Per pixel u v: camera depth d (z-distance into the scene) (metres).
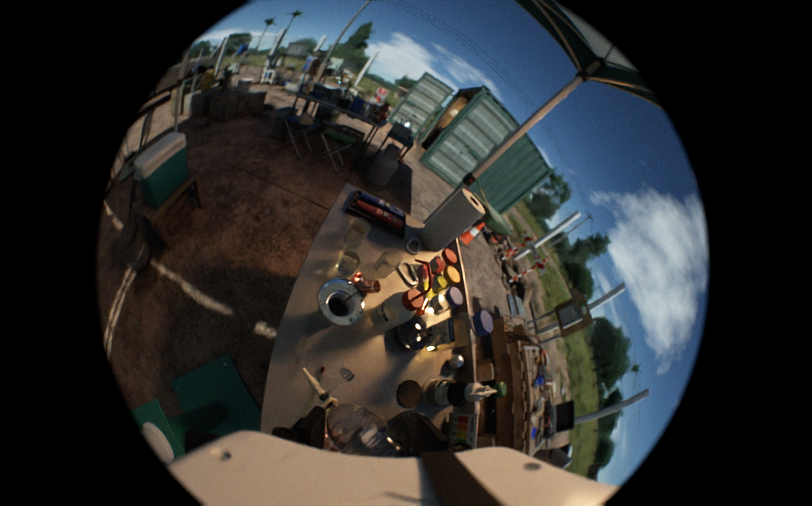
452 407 0.370
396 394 0.324
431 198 2.857
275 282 0.952
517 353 1.232
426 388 0.364
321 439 0.069
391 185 2.337
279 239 1.092
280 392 0.210
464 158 3.403
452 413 0.342
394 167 1.800
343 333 0.336
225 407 0.404
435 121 4.459
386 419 0.281
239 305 0.744
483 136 2.915
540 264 2.358
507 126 2.552
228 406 0.420
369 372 0.322
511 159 3.323
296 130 1.841
